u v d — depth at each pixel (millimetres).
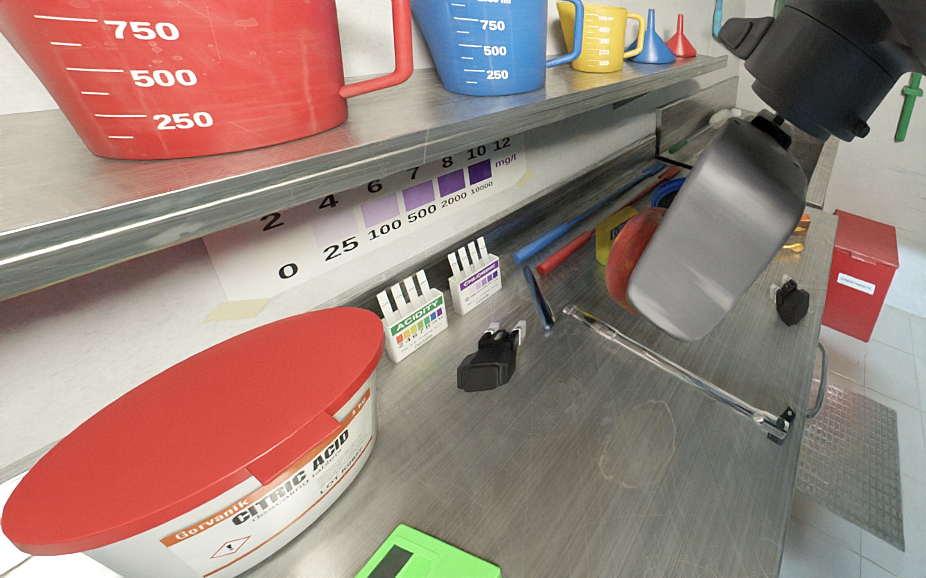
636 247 200
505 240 574
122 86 185
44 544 191
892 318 1517
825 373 551
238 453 234
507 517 303
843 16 165
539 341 451
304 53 234
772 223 124
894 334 1441
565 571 280
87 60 177
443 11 332
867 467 999
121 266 273
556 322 479
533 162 620
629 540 301
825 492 934
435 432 350
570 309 482
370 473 317
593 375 421
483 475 326
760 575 292
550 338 457
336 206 381
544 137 631
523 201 605
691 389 416
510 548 287
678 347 469
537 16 387
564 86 441
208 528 230
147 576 228
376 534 284
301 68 234
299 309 374
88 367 269
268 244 340
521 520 303
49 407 258
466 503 308
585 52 511
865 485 960
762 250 121
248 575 258
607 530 304
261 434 244
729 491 339
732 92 1476
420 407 368
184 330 307
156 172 192
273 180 195
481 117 297
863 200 1505
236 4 202
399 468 323
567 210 695
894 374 1277
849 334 1397
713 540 307
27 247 138
